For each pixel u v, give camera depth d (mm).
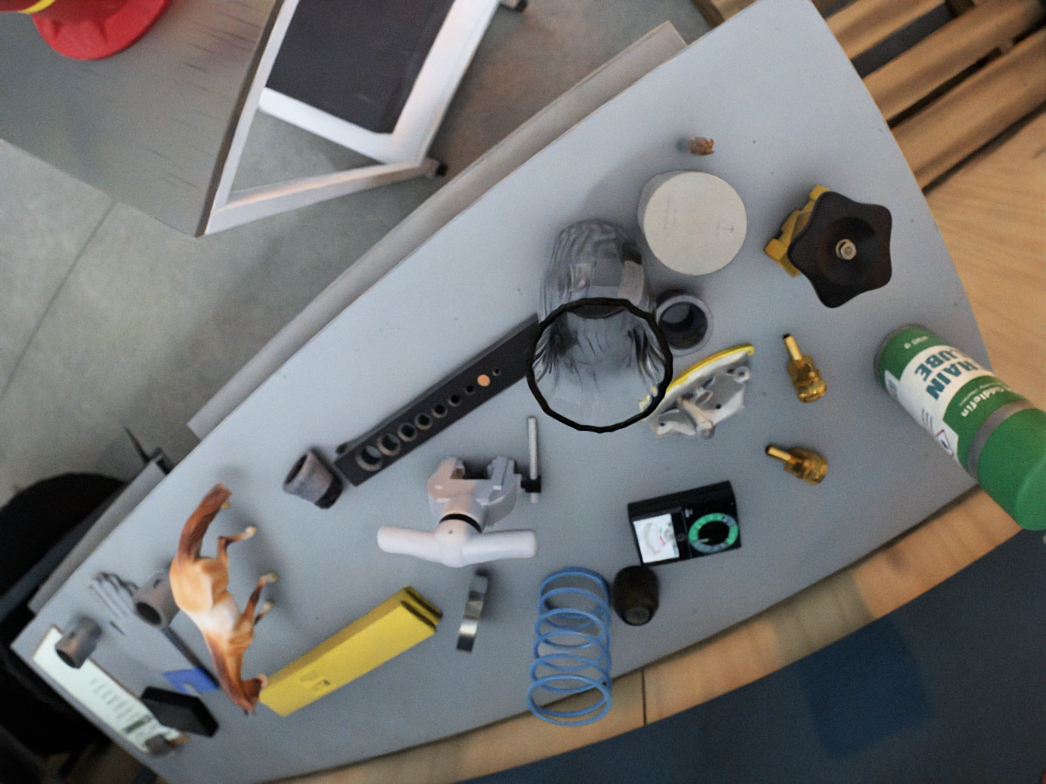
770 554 540
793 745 417
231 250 1420
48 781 935
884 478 495
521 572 577
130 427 1693
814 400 445
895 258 418
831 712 419
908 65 949
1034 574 371
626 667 621
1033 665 315
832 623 511
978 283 737
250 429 545
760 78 380
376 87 939
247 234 1399
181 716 754
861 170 395
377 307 482
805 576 548
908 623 435
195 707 751
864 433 480
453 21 970
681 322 456
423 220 513
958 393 335
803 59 369
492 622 610
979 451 301
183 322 1518
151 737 858
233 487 578
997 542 436
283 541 599
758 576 552
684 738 500
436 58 1001
